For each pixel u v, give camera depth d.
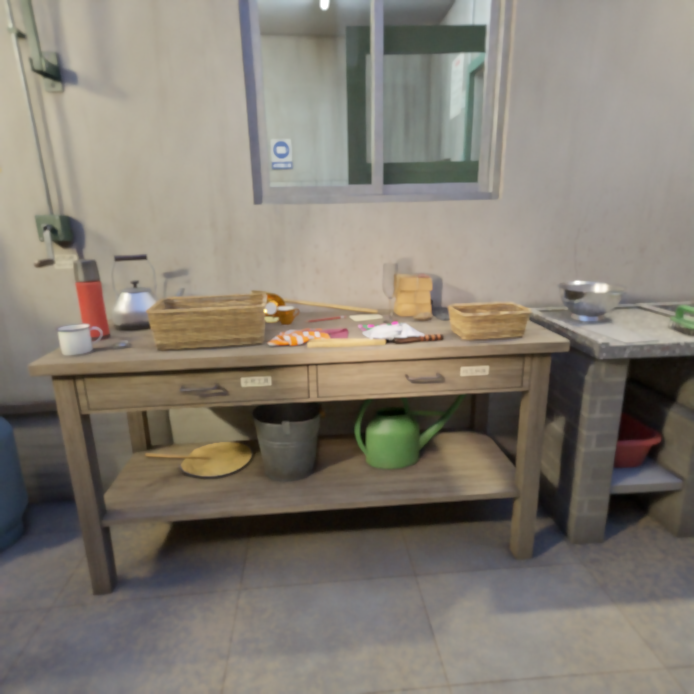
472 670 1.345
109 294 1.948
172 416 2.112
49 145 1.787
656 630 1.465
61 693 1.317
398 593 1.609
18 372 2.003
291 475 1.763
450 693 1.284
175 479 1.807
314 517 2.010
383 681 1.318
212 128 1.815
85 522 1.563
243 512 1.614
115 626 1.516
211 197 1.880
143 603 1.599
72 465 1.507
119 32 1.711
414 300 1.876
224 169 1.857
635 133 1.951
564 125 1.919
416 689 1.296
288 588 1.641
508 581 1.653
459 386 1.547
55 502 2.170
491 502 2.087
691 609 1.538
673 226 2.069
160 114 1.789
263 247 1.948
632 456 1.869
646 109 1.930
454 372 1.532
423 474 1.799
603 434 1.706
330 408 2.165
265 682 1.324
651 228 2.063
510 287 2.081
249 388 1.489
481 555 1.775
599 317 1.880
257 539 1.886
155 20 1.710
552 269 2.075
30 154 1.790
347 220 1.947
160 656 1.410
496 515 2.000
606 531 1.896
